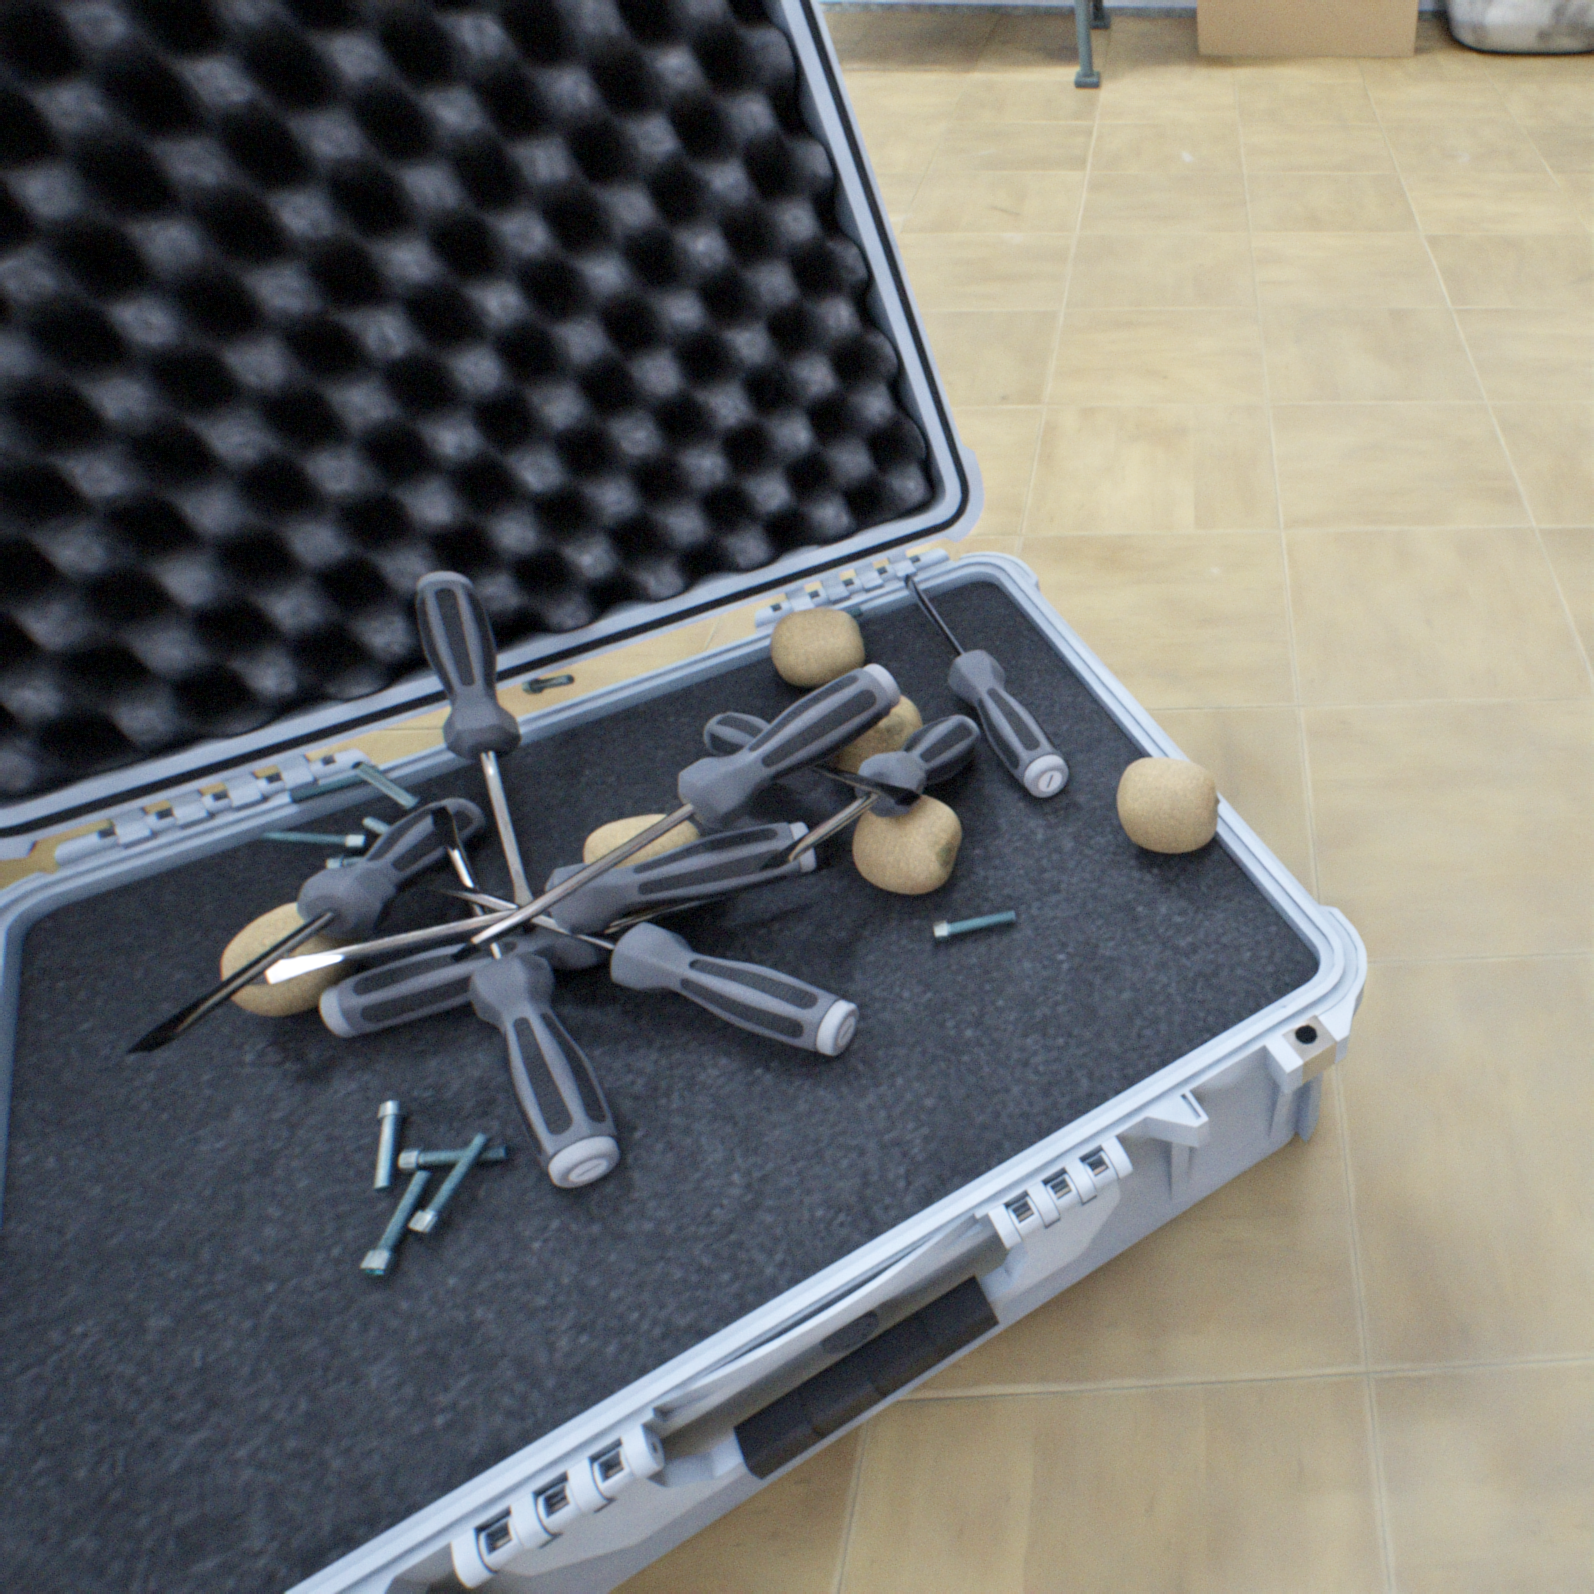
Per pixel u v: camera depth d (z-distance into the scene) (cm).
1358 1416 51.1
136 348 47.2
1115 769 57.8
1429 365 122.8
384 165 49.9
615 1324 38.6
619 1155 42.0
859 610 64.2
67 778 50.8
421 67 50.7
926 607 63.8
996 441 109.5
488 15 49.8
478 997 43.6
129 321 46.4
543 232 52.7
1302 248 144.6
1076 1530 47.8
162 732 51.2
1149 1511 48.3
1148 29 218.0
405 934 42.6
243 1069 44.9
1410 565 96.9
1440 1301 54.7
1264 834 75.3
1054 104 184.0
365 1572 33.0
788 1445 39.7
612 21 51.4
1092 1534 47.7
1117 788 56.8
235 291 49.3
